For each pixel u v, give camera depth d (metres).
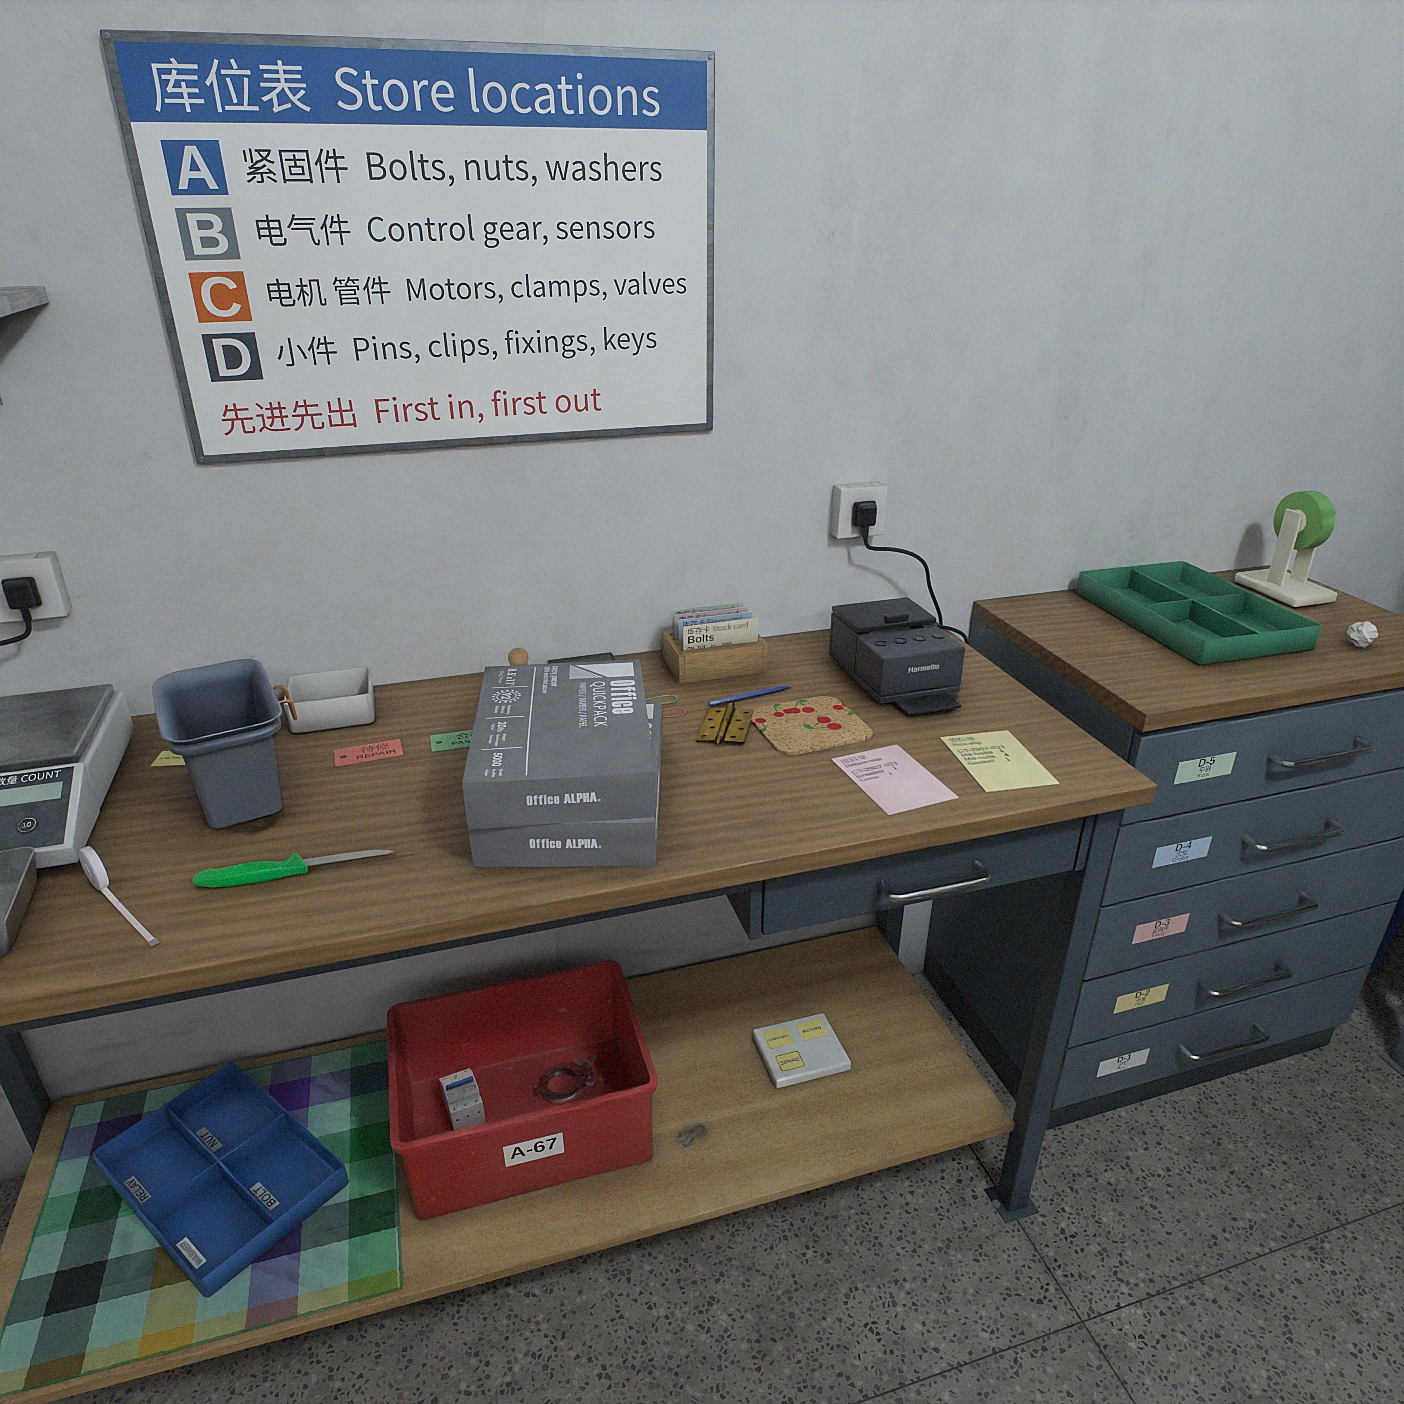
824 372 1.543
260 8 1.138
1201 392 1.773
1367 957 1.895
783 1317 1.540
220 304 1.248
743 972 1.958
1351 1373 1.457
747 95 1.336
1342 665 1.567
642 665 1.611
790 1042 1.766
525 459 1.464
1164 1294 1.570
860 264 1.485
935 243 1.505
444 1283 1.388
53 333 1.217
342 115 1.199
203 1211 1.480
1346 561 2.073
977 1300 1.564
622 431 1.477
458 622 1.544
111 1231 1.452
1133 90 1.491
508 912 1.058
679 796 1.256
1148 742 1.442
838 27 1.332
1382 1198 1.719
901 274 1.511
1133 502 1.836
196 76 1.139
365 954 1.026
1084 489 1.789
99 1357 1.290
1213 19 1.479
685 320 1.432
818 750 1.362
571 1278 1.597
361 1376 1.458
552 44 1.233
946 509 1.720
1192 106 1.530
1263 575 1.885
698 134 1.328
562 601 1.581
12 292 1.095
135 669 1.427
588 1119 1.481
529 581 1.549
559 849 1.111
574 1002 1.735
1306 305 1.758
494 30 1.217
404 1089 1.585
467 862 1.129
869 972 1.958
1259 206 1.643
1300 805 1.618
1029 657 1.675
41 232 1.169
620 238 1.357
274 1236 1.429
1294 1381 1.448
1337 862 1.723
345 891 1.081
